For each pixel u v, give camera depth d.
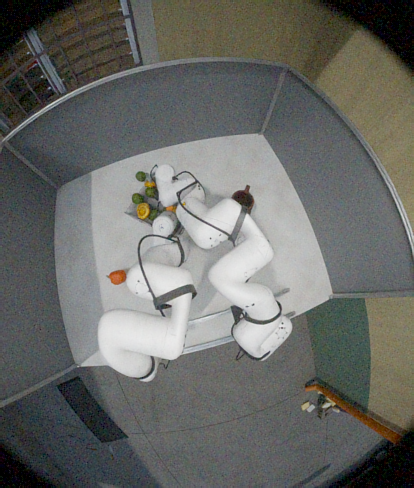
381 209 0.422
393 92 0.226
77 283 0.832
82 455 1.073
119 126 0.750
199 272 0.852
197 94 0.688
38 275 0.687
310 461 1.044
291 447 1.197
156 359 0.512
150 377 0.449
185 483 1.035
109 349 0.264
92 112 0.596
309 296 0.821
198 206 0.435
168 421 1.378
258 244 0.389
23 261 0.595
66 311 0.795
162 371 1.534
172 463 1.176
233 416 1.396
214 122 0.911
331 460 0.962
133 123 0.765
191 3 0.244
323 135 0.578
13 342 0.395
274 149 1.011
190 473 1.116
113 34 1.031
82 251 0.873
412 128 0.241
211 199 0.938
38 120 0.467
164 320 0.312
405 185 0.407
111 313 0.292
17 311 0.480
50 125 0.535
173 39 0.442
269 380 1.499
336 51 0.334
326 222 0.773
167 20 0.326
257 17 0.317
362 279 0.586
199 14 0.312
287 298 0.821
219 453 1.238
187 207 0.445
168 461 1.186
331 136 0.536
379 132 0.432
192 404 1.442
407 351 0.417
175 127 0.885
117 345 0.271
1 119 0.400
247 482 1.013
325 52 0.397
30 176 0.684
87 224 0.908
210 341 0.773
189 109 0.777
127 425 1.335
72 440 1.153
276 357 1.560
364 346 0.803
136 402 1.430
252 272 0.398
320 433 1.218
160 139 0.947
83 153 0.819
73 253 0.870
